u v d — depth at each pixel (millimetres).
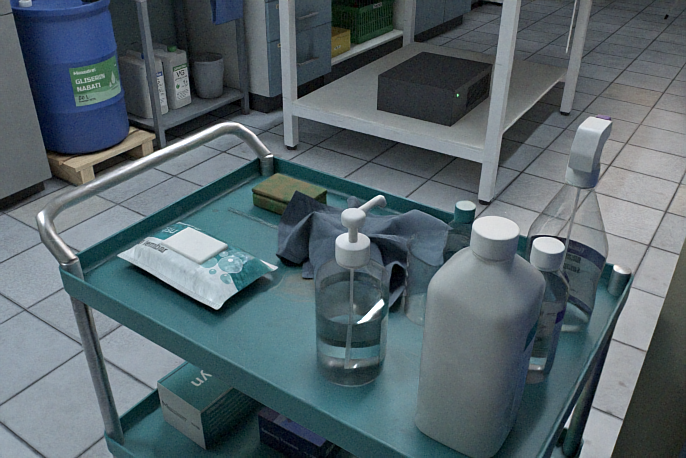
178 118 2990
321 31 3463
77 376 1731
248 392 680
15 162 2421
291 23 2695
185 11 3373
